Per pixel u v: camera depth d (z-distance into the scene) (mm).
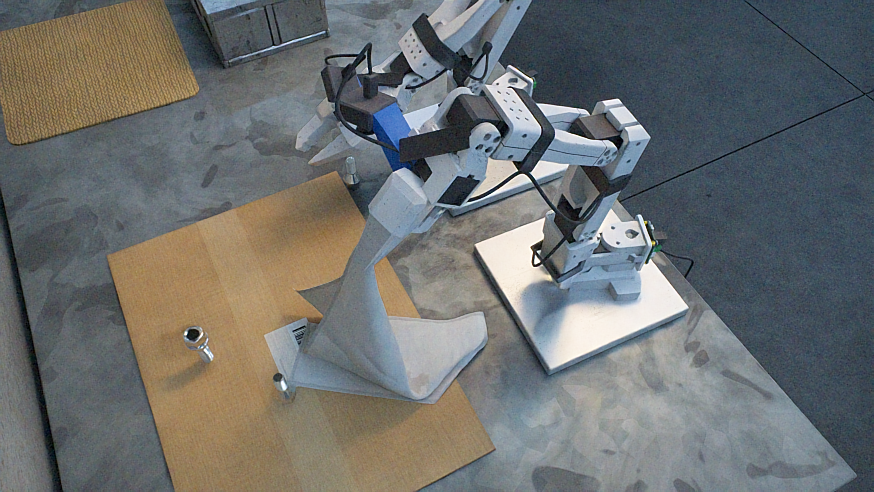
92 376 730
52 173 892
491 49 745
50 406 711
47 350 747
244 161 907
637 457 683
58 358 742
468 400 711
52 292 789
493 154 503
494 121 487
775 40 2424
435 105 948
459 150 487
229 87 989
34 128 933
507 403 715
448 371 717
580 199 656
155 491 662
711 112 2217
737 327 1764
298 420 698
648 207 1990
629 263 755
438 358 723
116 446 687
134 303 776
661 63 2353
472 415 702
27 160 905
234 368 731
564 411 710
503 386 725
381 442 685
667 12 2514
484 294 791
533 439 693
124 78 992
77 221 848
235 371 729
